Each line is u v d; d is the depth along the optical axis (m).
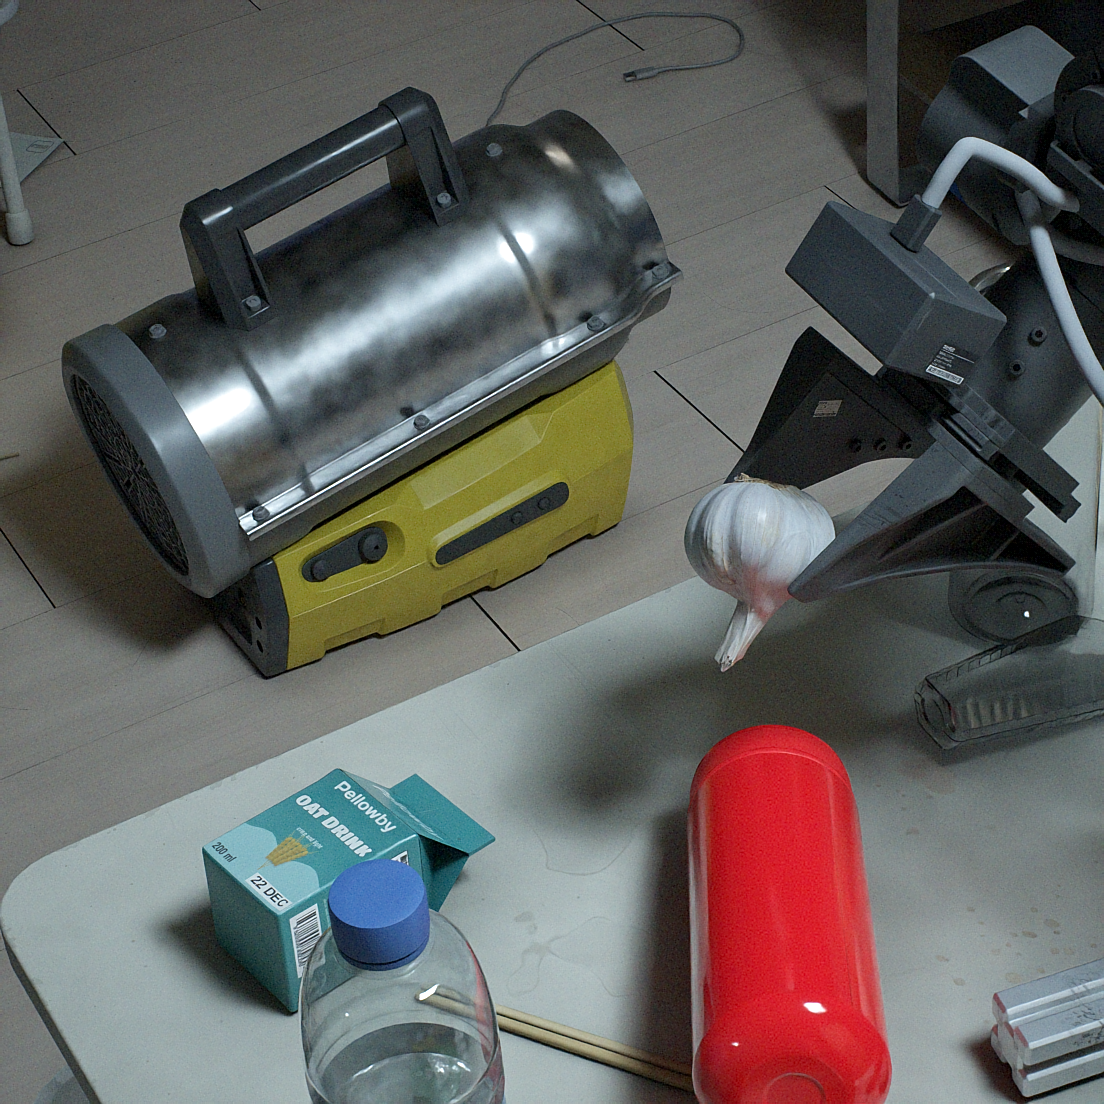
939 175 0.995
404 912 0.852
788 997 0.953
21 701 2.372
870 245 0.990
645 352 2.709
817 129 3.015
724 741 1.125
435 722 1.237
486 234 2.258
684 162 2.982
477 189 2.273
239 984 1.123
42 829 2.247
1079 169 0.999
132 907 1.161
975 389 1.050
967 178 1.082
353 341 2.217
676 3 3.264
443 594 2.390
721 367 2.680
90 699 2.368
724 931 1.003
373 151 2.207
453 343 2.246
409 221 2.262
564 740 1.221
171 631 2.430
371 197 2.304
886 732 1.210
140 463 2.232
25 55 3.285
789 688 1.237
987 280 1.174
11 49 3.299
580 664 1.260
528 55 3.192
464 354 2.253
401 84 3.162
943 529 1.056
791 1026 0.949
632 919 1.134
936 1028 1.077
